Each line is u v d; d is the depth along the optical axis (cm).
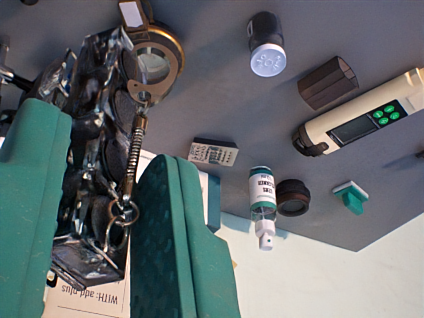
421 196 60.0
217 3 38.3
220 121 49.1
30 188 8.3
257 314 56.6
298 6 38.5
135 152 12.0
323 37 40.9
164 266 9.4
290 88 45.5
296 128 50.0
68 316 45.4
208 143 50.6
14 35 40.7
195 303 8.7
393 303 69.8
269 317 57.3
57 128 10.1
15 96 46.3
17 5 38.4
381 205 61.6
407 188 58.6
